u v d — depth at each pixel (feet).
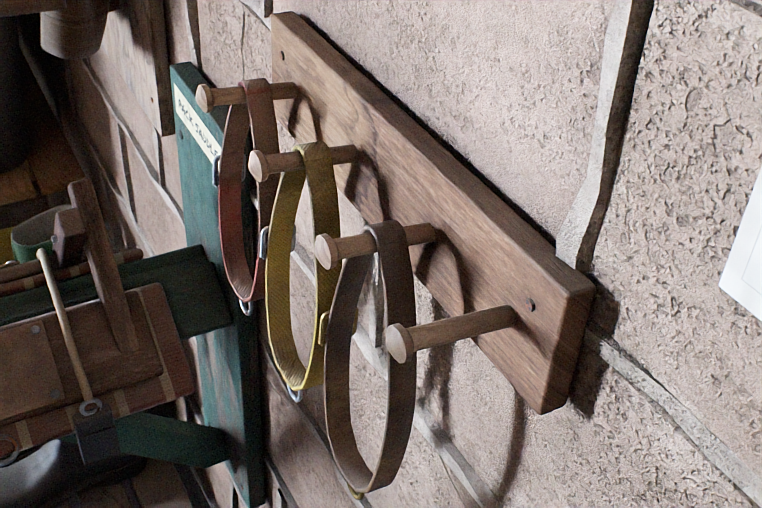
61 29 3.358
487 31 1.616
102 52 4.665
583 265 1.533
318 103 2.169
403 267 1.773
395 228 1.769
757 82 1.125
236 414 3.724
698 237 1.289
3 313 3.148
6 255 6.282
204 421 4.804
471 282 1.748
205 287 3.347
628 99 1.348
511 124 1.629
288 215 2.220
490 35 1.612
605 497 1.677
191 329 3.287
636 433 1.544
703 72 1.199
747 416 1.295
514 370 1.693
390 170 1.926
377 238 1.747
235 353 3.463
